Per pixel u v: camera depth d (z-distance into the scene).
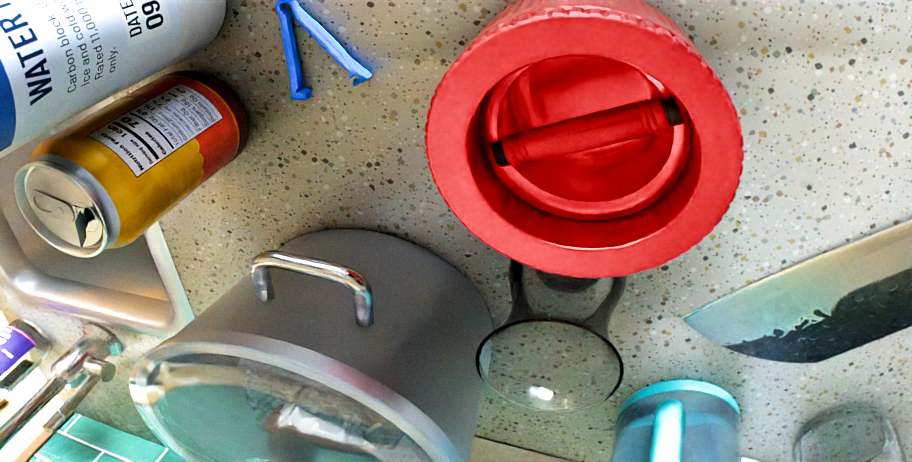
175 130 0.268
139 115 0.262
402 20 0.244
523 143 0.200
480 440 0.410
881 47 0.135
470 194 0.203
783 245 0.211
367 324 0.255
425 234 0.318
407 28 0.246
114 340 0.563
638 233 0.183
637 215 0.192
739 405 0.276
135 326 0.530
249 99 0.313
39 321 0.633
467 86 0.177
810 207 0.193
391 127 0.285
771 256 0.218
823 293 0.206
